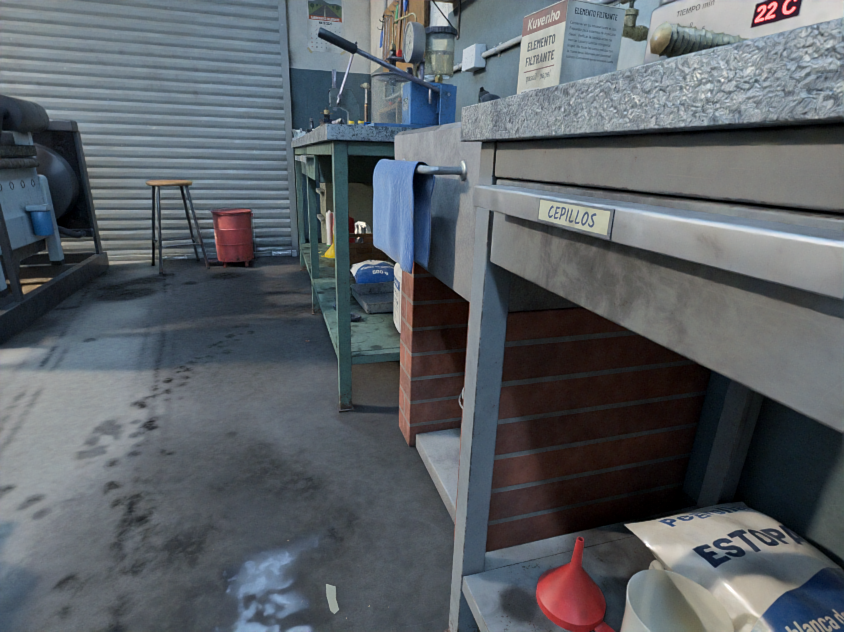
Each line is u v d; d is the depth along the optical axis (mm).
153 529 1070
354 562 997
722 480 877
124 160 3454
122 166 3464
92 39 3208
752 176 259
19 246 2530
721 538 731
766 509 865
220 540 1045
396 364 1954
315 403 1631
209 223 3740
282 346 2106
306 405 1616
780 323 250
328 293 2215
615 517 1011
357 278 2290
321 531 1077
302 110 3739
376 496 1193
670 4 532
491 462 700
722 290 282
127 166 3472
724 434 866
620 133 343
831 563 697
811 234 206
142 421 1494
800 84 213
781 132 243
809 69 209
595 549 818
